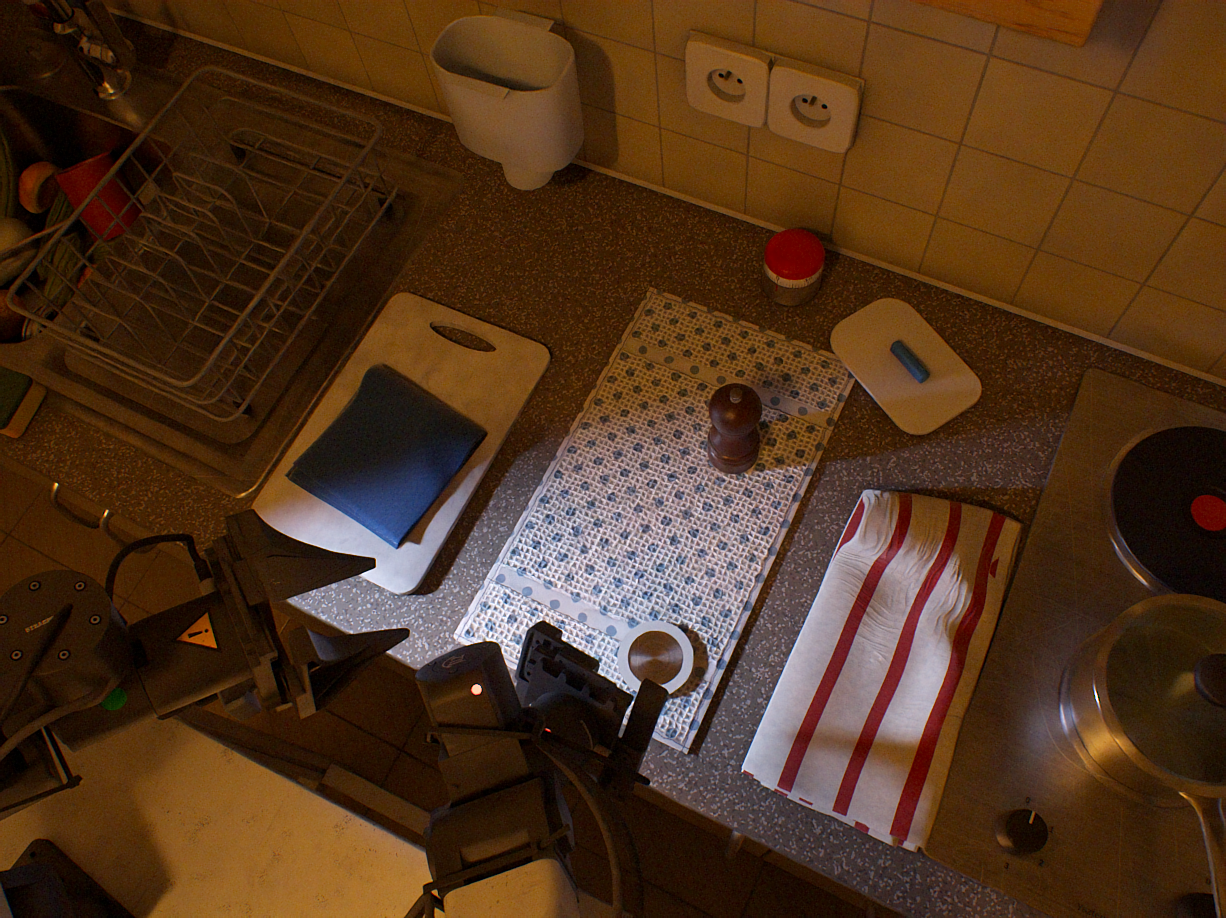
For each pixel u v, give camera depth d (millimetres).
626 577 913
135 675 532
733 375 994
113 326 1065
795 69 844
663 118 997
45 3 1116
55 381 1060
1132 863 774
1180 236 820
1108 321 951
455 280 1075
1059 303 962
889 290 1024
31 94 1263
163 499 990
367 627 916
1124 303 920
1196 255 829
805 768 820
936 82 801
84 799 898
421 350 1029
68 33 1144
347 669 612
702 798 828
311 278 1096
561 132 913
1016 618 864
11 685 465
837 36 808
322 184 1154
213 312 1086
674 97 962
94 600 483
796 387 982
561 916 501
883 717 836
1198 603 770
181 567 1940
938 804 800
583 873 1643
